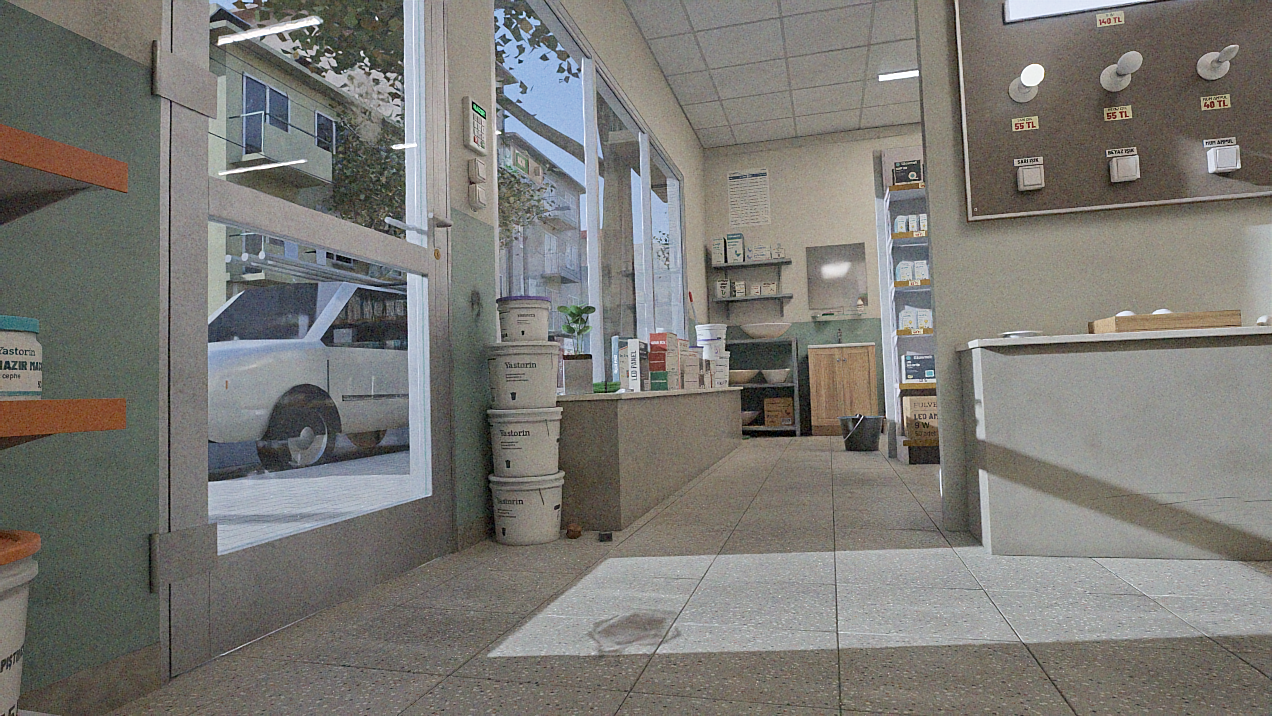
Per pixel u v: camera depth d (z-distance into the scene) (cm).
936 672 114.7
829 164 677.4
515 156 269.2
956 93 225.6
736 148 702.5
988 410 190.6
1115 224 211.8
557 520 228.3
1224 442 175.6
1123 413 181.9
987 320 220.4
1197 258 205.6
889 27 477.6
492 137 250.8
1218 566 169.3
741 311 694.5
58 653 102.8
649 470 278.4
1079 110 211.4
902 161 412.1
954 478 221.1
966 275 222.6
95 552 108.9
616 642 133.8
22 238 100.8
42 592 101.2
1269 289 200.5
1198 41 203.6
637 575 181.5
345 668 124.8
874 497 289.8
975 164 218.7
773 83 562.0
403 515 188.8
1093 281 212.8
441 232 214.4
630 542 220.8
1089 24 211.6
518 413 220.8
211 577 129.4
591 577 180.9
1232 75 200.9
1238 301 202.4
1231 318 180.0
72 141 108.3
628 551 208.5
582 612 152.6
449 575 187.4
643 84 476.3
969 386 208.4
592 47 370.5
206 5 133.9
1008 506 188.3
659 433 297.5
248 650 135.2
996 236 220.7
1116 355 182.9
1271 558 171.8
